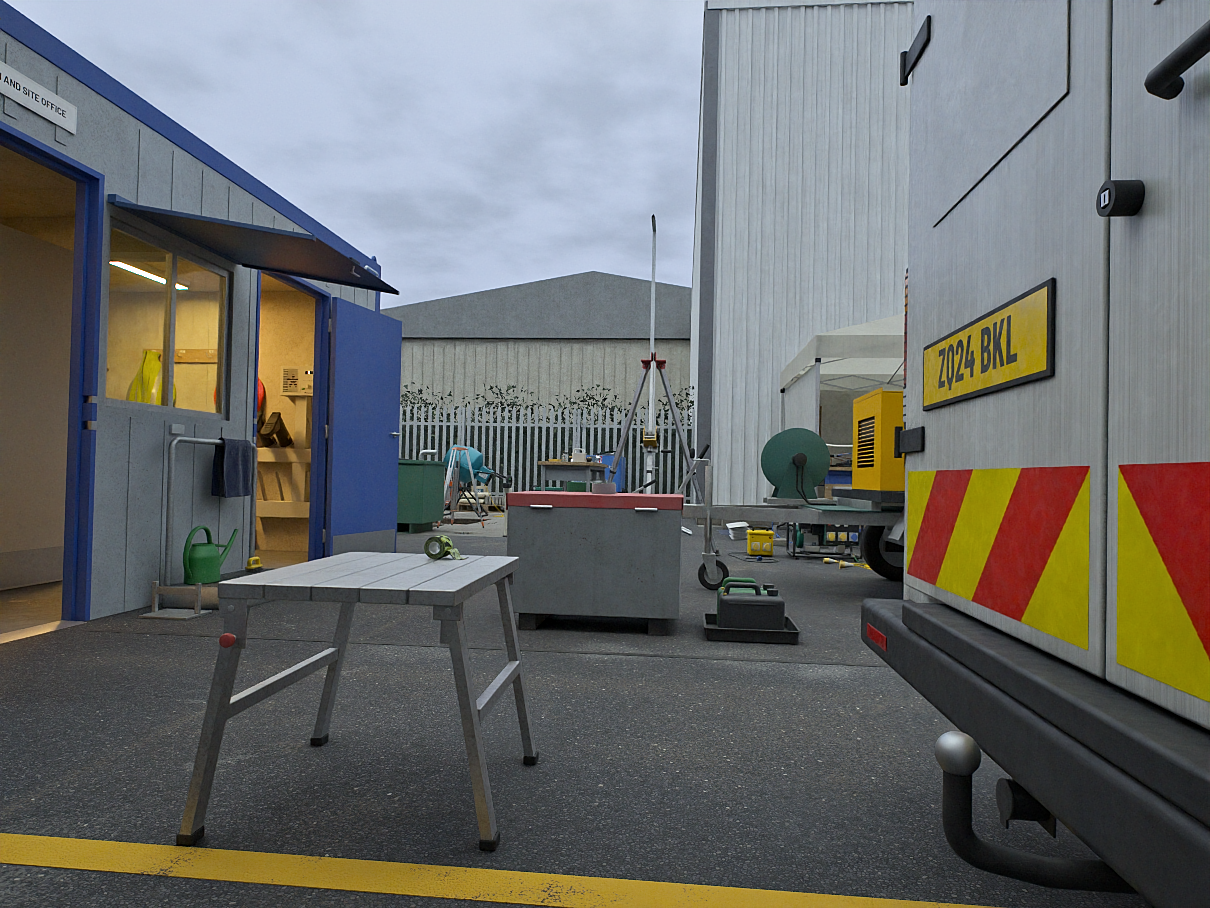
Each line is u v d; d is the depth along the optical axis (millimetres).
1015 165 1136
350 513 6004
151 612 3681
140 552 3853
